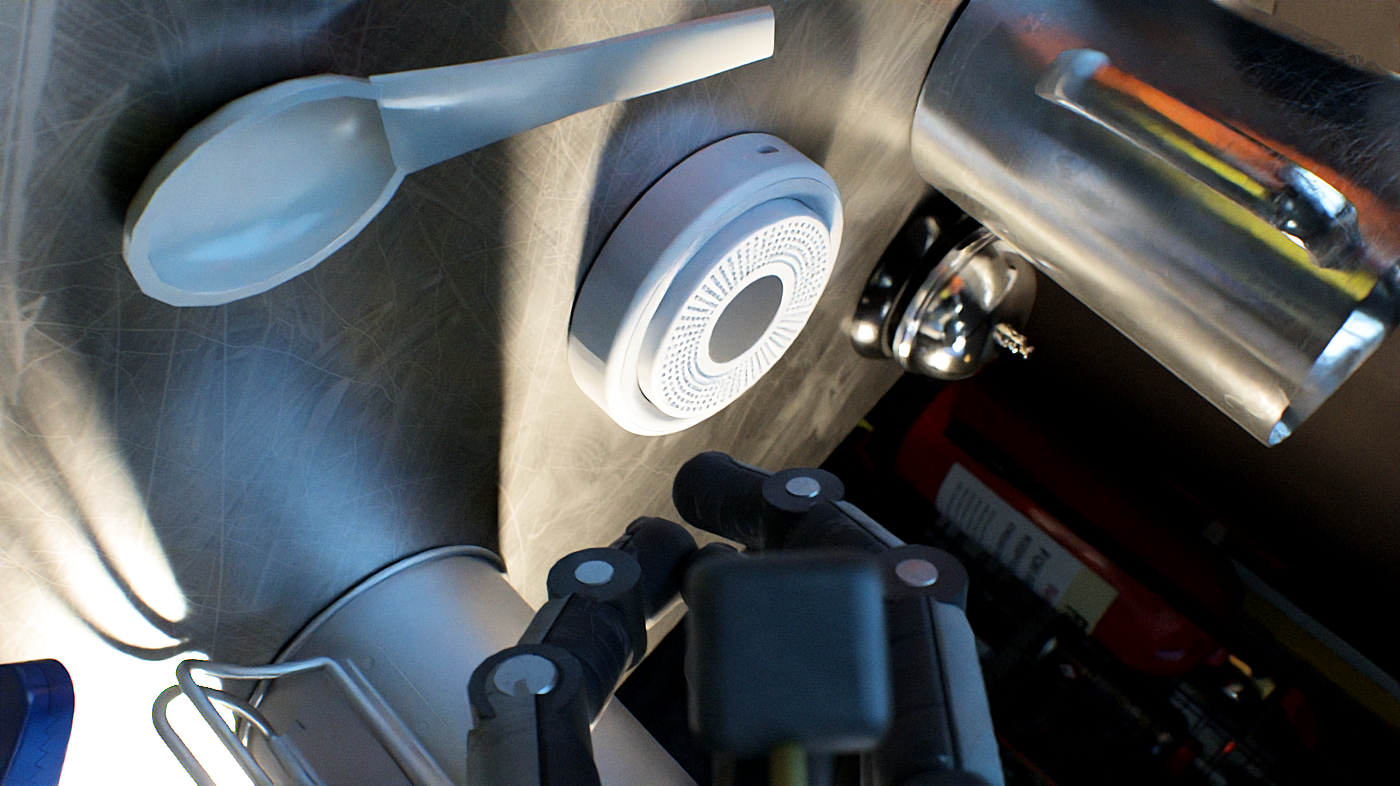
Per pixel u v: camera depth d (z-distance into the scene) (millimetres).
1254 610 1349
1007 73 404
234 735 311
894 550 223
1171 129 336
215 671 337
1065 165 396
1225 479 1125
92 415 264
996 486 1251
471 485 385
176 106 233
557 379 382
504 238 323
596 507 453
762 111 370
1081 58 355
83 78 217
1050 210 406
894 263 490
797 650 112
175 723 353
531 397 378
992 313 490
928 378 1301
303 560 348
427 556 387
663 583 265
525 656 234
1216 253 369
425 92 251
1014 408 1287
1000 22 407
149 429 278
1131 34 388
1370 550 998
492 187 308
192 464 294
